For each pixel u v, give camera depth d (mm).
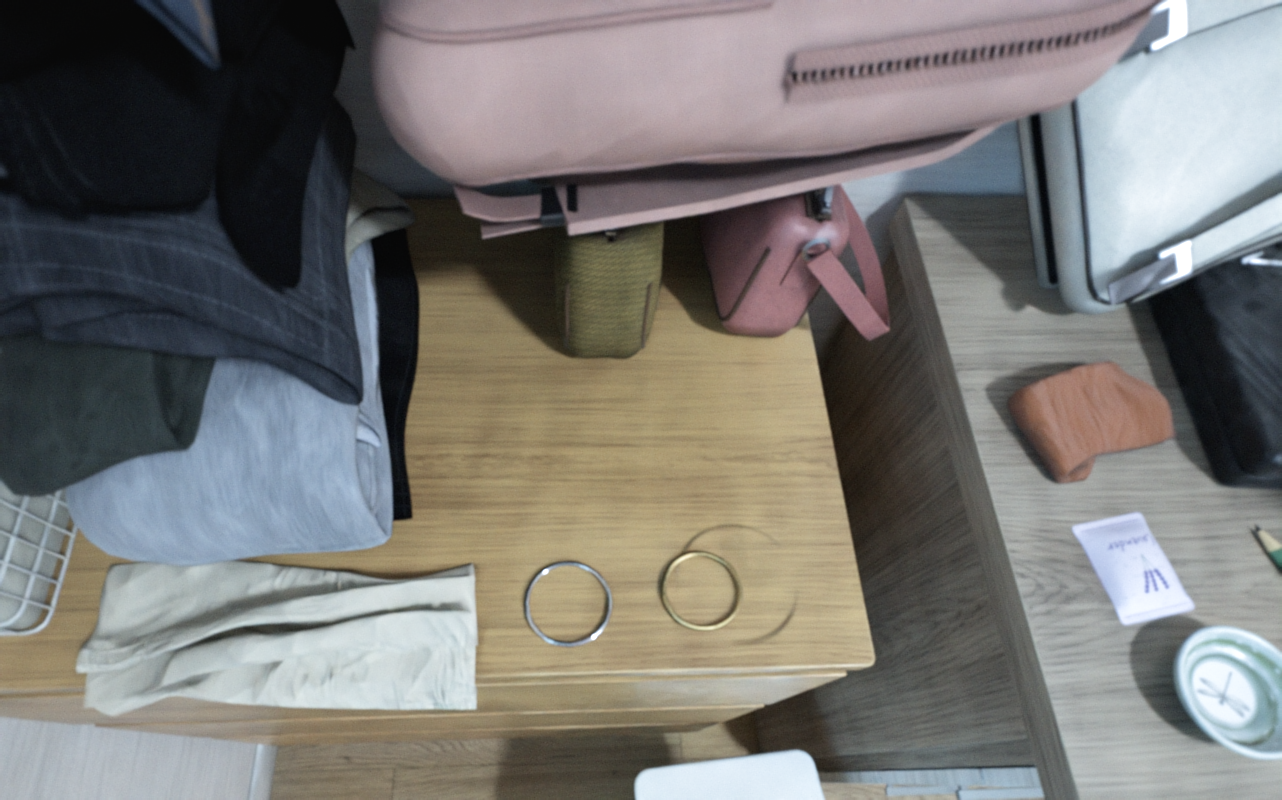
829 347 866
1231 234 473
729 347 549
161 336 302
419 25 265
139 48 253
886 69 266
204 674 428
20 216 270
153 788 828
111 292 282
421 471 496
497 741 1169
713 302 567
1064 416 510
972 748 575
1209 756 434
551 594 463
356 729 820
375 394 423
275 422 351
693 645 452
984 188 634
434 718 713
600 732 1033
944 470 575
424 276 568
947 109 287
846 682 791
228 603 449
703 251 563
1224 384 506
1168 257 486
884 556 689
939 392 571
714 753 1173
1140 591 455
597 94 277
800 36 261
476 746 1165
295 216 295
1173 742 437
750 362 544
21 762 631
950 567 569
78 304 287
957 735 564
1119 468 516
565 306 472
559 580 467
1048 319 571
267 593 449
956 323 566
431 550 472
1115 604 459
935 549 592
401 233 578
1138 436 517
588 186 357
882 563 693
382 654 437
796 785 788
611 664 445
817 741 890
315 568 464
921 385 610
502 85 274
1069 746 434
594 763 1160
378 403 469
